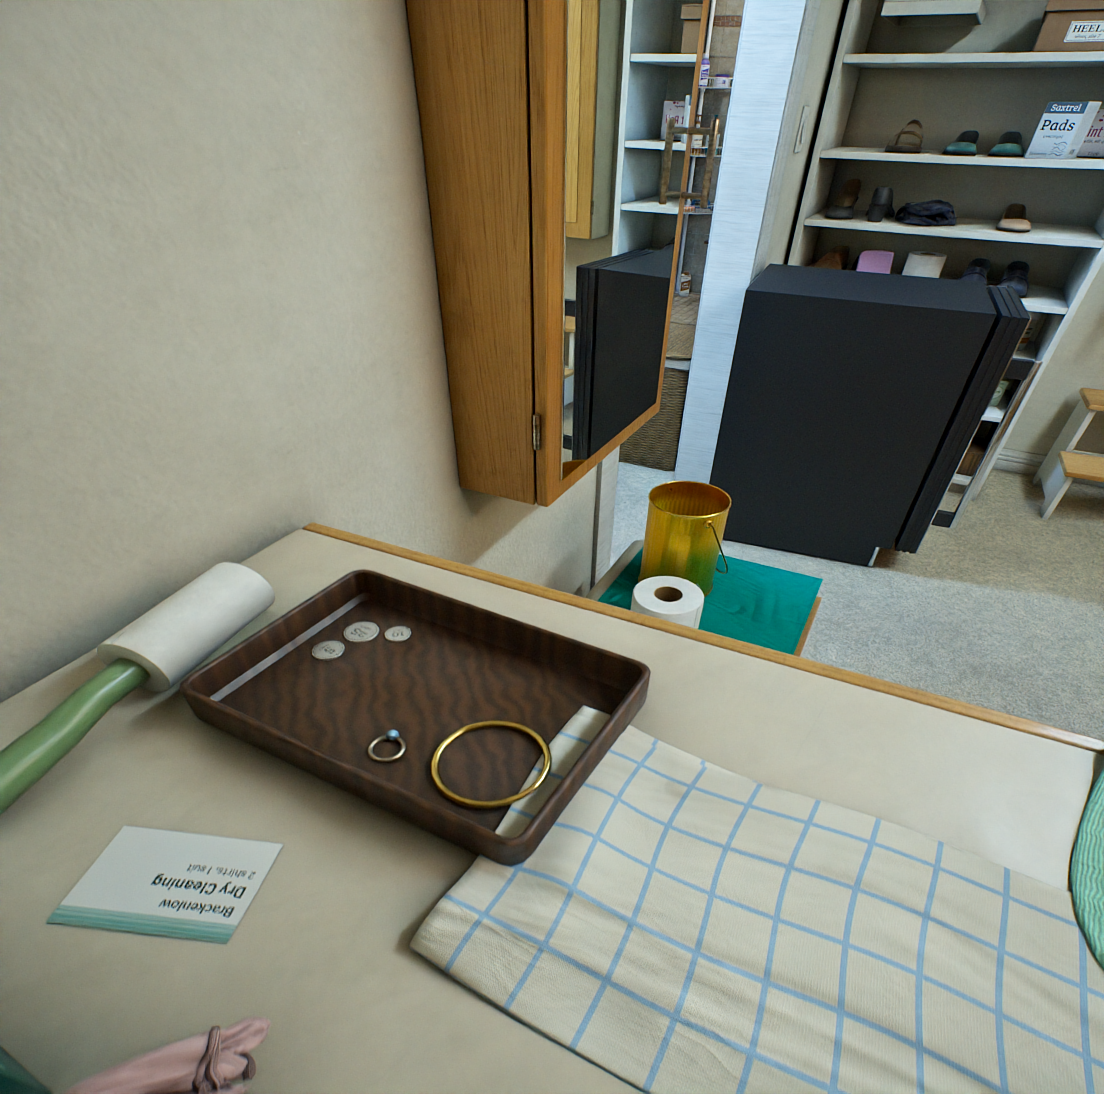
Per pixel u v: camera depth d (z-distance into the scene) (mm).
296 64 492
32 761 375
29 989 303
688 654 498
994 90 1976
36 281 395
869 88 2080
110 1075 215
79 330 423
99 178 406
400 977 309
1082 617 1855
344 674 464
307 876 348
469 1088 276
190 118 440
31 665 467
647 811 382
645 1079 279
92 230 412
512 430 792
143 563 516
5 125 362
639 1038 290
